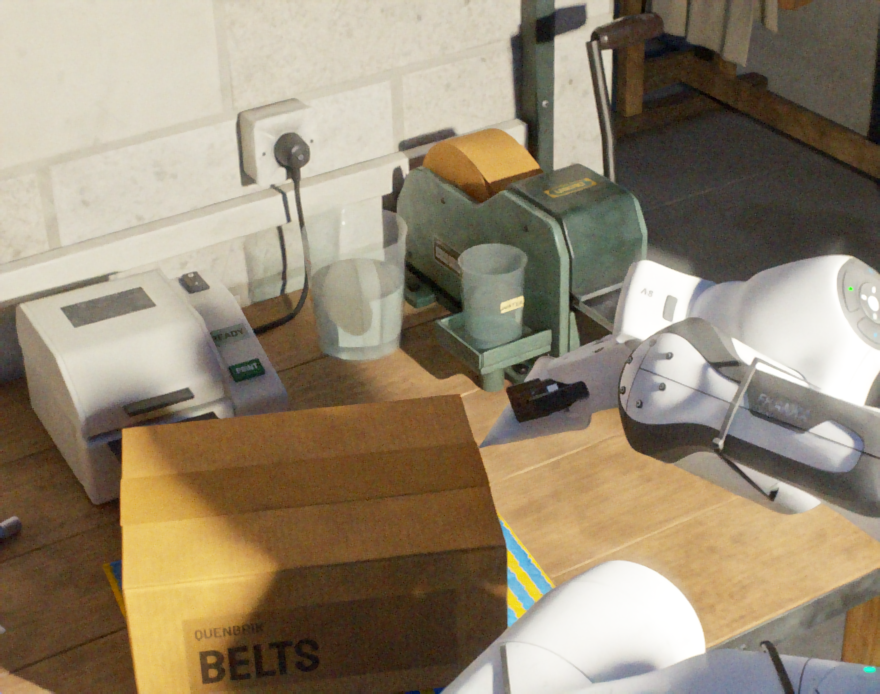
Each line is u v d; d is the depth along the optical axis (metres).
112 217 2.006
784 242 4.144
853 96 4.639
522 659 1.016
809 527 1.743
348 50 2.082
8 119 1.888
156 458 1.600
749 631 1.616
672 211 4.297
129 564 1.468
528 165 2.032
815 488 1.075
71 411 1.764
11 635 1.633
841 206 4.296
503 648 1.030
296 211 2.104
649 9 4.441
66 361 1.767
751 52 4.938
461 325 1.973
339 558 1.467
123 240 1.994
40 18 1.859
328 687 1.527
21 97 1.886
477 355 1.893
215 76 2.002
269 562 1.465
